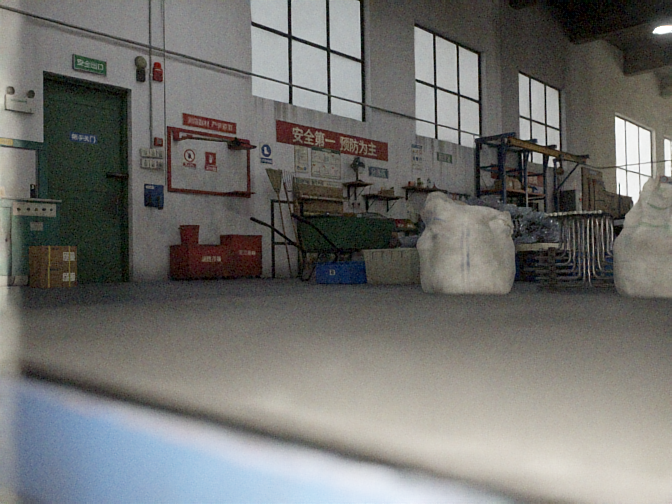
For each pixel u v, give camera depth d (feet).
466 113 40.555
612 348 1.408
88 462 1.067
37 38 20.439
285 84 28.149
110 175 22.370
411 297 3.775
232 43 26.248
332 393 0.961
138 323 2.272
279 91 28.761
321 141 29.959
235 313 2.691
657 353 1.320
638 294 7.061
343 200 30.282
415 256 14.489
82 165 21.894
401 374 1.119
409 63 35.335
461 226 8.305
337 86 31.637
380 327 1.975
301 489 0.723
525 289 10.642
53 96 21.207
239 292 11.431
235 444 0.835
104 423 1.031
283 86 28.951
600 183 37.289
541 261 11.023
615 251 7.396
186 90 24.538
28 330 2.073
